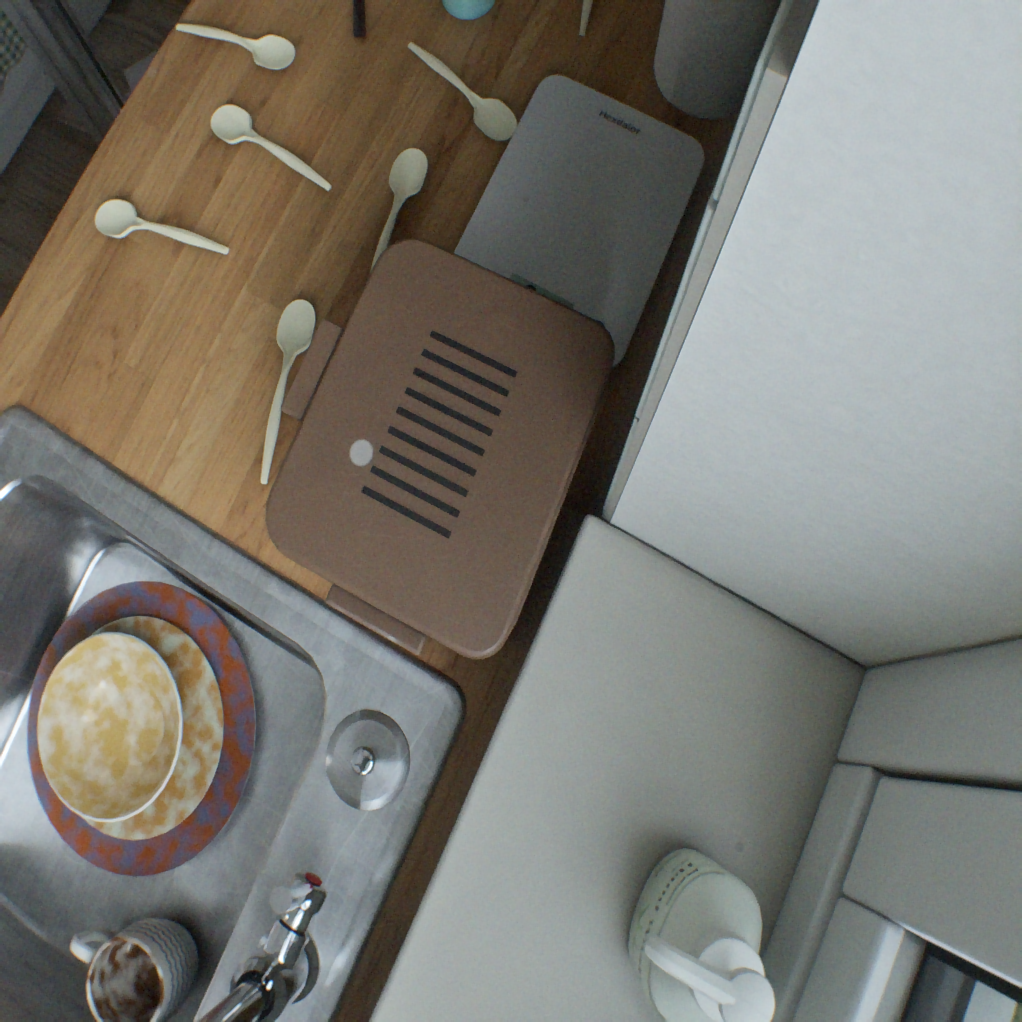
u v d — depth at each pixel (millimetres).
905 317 198
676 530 453
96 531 807
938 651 393
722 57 661
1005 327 180
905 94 144
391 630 502
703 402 302
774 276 214
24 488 692
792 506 339
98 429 689
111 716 784
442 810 615
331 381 502
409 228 719
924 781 364
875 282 194
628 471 412
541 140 714
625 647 489
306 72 760
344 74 758
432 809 616
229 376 695
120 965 723
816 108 159
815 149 168
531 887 462
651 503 436
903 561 325
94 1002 662
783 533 371
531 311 507
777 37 160
